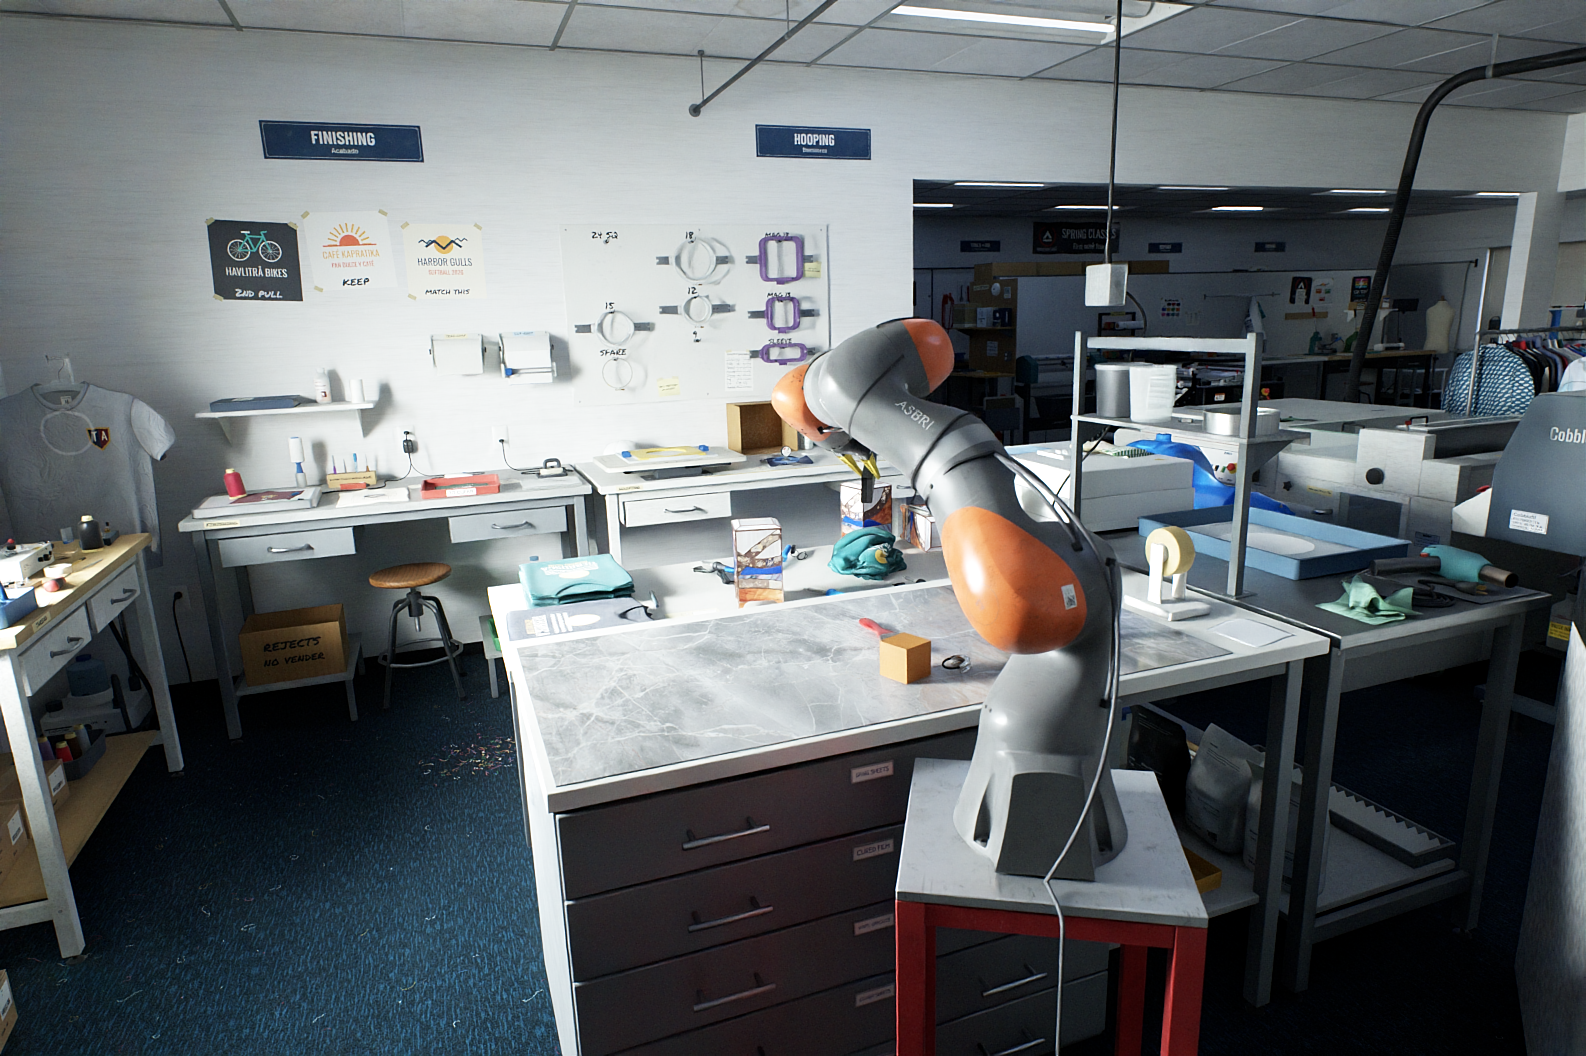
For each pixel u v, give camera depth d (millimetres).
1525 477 3041
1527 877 2582
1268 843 2014
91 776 3013
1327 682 1965
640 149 4393
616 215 4416
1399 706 3681
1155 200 11083
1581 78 5409
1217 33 4243
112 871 2835
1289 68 4936
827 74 4632
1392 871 2294
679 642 1988
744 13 3745
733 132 4529
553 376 4464
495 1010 2209
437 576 3935
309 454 4163
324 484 4187
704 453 4169
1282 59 4742
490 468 4449
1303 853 2072
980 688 1696
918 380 1402
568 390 4502
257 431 4072
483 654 4597
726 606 2499
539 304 4376
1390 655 2130
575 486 3927
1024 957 1804
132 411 3512
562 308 4416
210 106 3777
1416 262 14687
